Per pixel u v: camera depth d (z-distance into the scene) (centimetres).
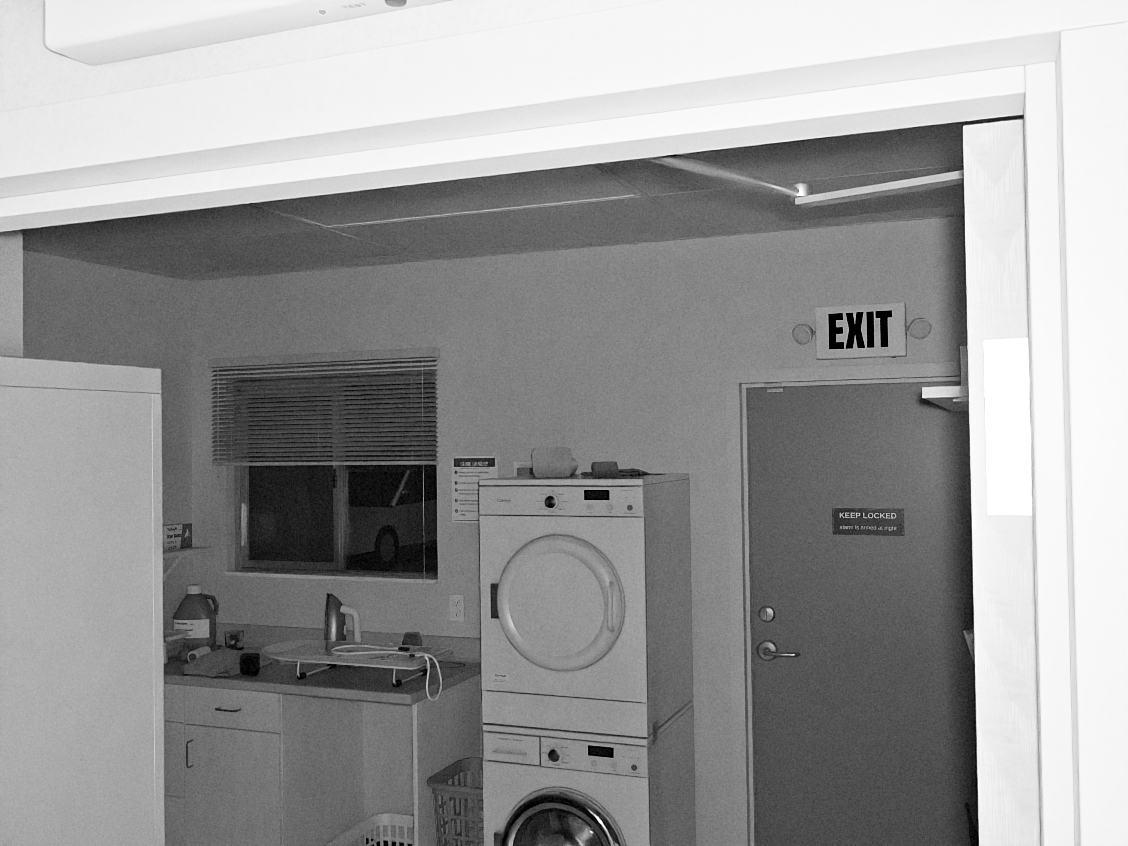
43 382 133.5
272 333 498.2
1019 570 70.5
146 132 78.5
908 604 402.0
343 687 412.0
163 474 496.4
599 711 361.4
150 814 148.6
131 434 146.8
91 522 140.1
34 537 131.8
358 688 410.0
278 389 503.6
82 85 82.4
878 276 399.3
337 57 72.6
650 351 431.2
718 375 420.9
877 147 295.7
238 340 505.1
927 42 58.7
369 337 479.1
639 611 356.6
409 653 418.3
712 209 372.9
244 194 83.5
